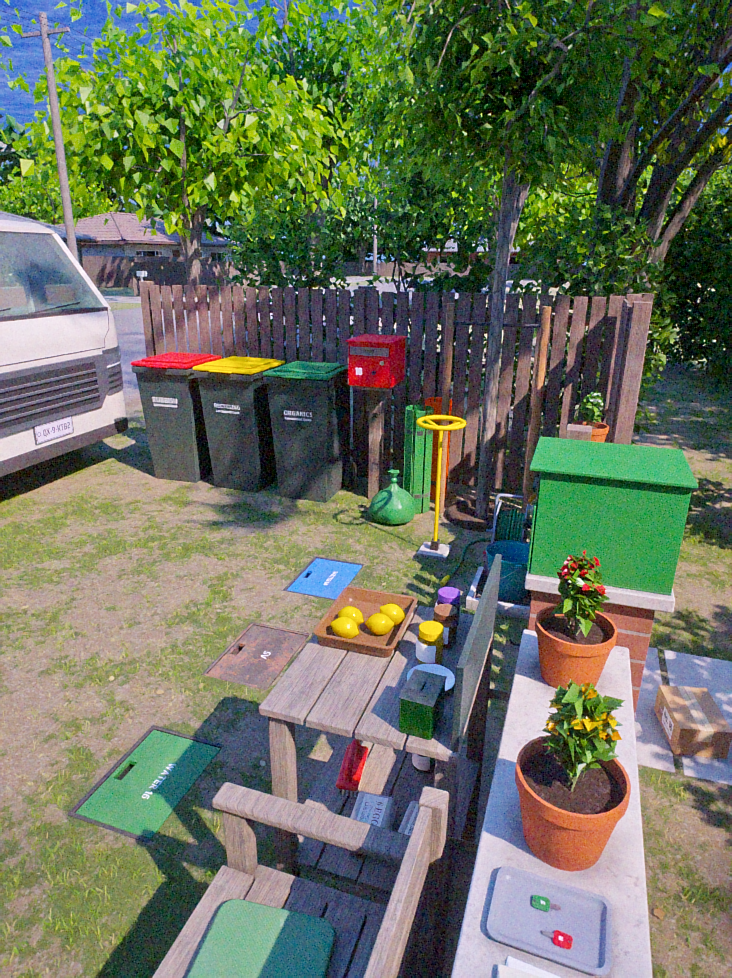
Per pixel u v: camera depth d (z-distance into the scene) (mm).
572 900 1022
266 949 1219
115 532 4189
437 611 1574
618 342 4024
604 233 4727
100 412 5214
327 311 4939
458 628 1679
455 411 4861
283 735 1392
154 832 2009
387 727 1321
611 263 5326
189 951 1240
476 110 3840
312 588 3518
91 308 5100
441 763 1275
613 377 4118
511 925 983
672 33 6011
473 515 4508
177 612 3255
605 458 1725
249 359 4909
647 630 1698
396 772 1783
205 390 4737
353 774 1720
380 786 1735
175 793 2158
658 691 2541
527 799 1056
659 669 2835
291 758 1434
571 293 4959
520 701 1494
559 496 1660
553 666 1514
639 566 1650
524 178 3992
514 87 3423
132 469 5435
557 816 1014
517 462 4829
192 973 1175
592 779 1110
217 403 4743
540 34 2745
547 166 3695
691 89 5745
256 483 4896
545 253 4956
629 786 1060
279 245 5589
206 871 1872
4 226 4796
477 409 4801
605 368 4414
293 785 1467
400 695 1279
